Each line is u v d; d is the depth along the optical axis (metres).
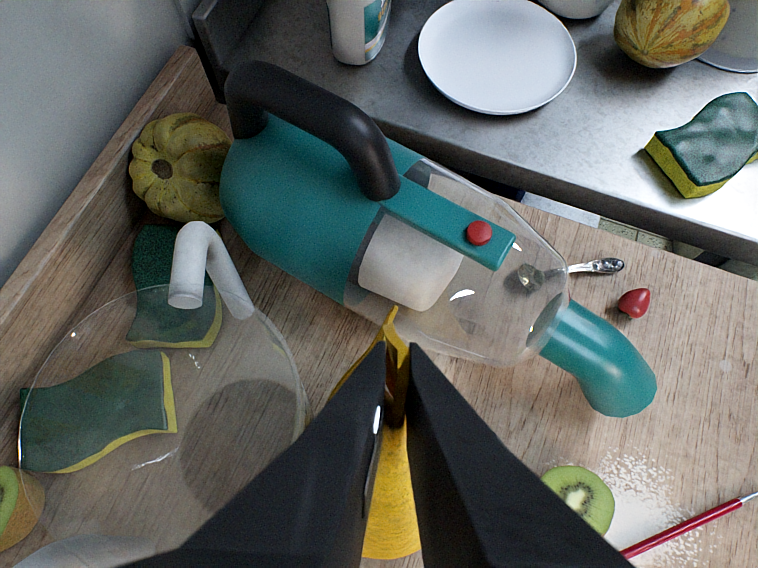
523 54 0.537
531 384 0.431
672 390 0.430
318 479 0.067
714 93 0.526
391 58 0.543
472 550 0.061
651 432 0.416
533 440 0.414
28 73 0.362
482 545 0.058
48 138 0.396
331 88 0.527
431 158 0.535
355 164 0.316
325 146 0.359
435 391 0.090
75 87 0.403
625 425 0.418
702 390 0.430
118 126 0.462
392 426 0.102
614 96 0.524
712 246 0.490
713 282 0.467
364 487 0.082
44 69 0.372
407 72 0.535
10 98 0.355
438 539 0.078
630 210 0.490
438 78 0.523
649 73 0.536
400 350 0.106
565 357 0.360
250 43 0.550
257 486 0.065
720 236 0.474
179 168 0.416
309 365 0.436
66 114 0.404
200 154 0.413
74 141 0.421
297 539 0.058
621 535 0.387
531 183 0.510
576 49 0.549
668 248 1.463
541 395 0.427
